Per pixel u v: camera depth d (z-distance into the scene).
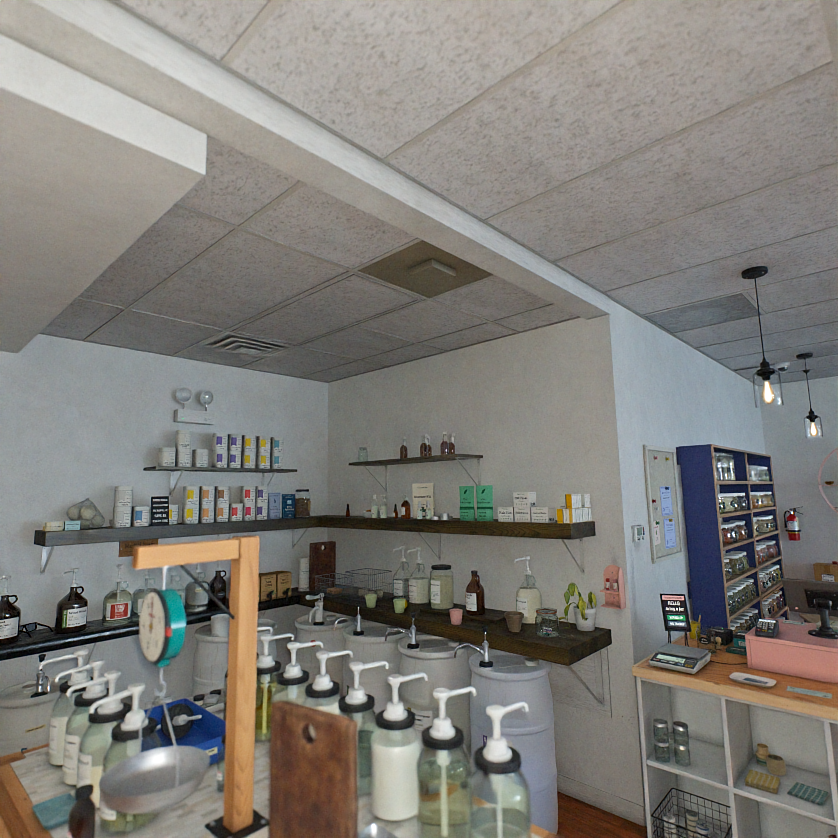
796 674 2.366
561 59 1.485
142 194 1.680
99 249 2.044
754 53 1.478
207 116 1.523
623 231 2.486
